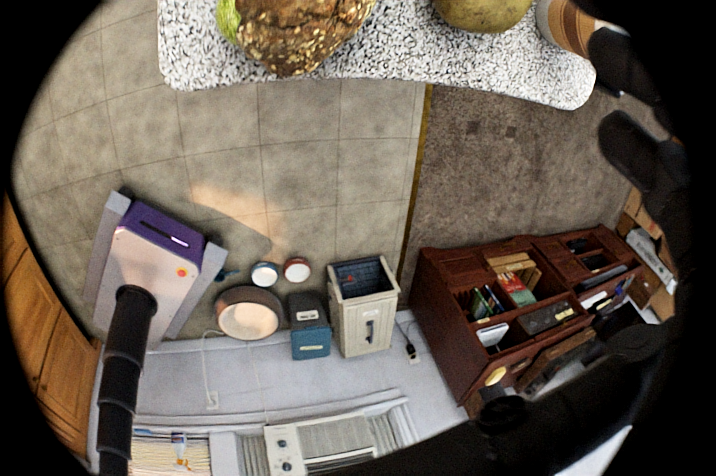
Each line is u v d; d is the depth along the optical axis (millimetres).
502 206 1651
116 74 766
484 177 1493
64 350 1066
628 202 2027
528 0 152
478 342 1202
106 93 792
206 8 166
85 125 826
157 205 1148
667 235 64
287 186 1272
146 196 1108
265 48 149
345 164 1276
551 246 1755
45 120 717
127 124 903
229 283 1504
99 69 721
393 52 228
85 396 1133
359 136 1213
